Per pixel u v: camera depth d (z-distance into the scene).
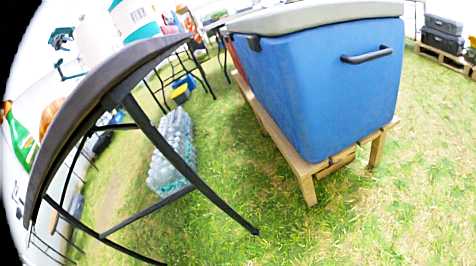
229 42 0.775
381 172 0.748
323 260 0.565
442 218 0.510
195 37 3.105
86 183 1.540
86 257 0.665
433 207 0.545
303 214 0.714
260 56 0.357
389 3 0.250
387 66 0.367
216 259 0.643
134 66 0.135
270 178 0.883
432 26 1.194
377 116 0.479
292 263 0.583
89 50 0.219
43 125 0.082
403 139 0.833
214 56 3.636
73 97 0.078
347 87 0.362
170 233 0.771
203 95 1.926
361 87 0.379
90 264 0.607
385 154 0.806
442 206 0.541
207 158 1.108
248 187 0.876
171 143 1.002
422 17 1.566
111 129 0.286
